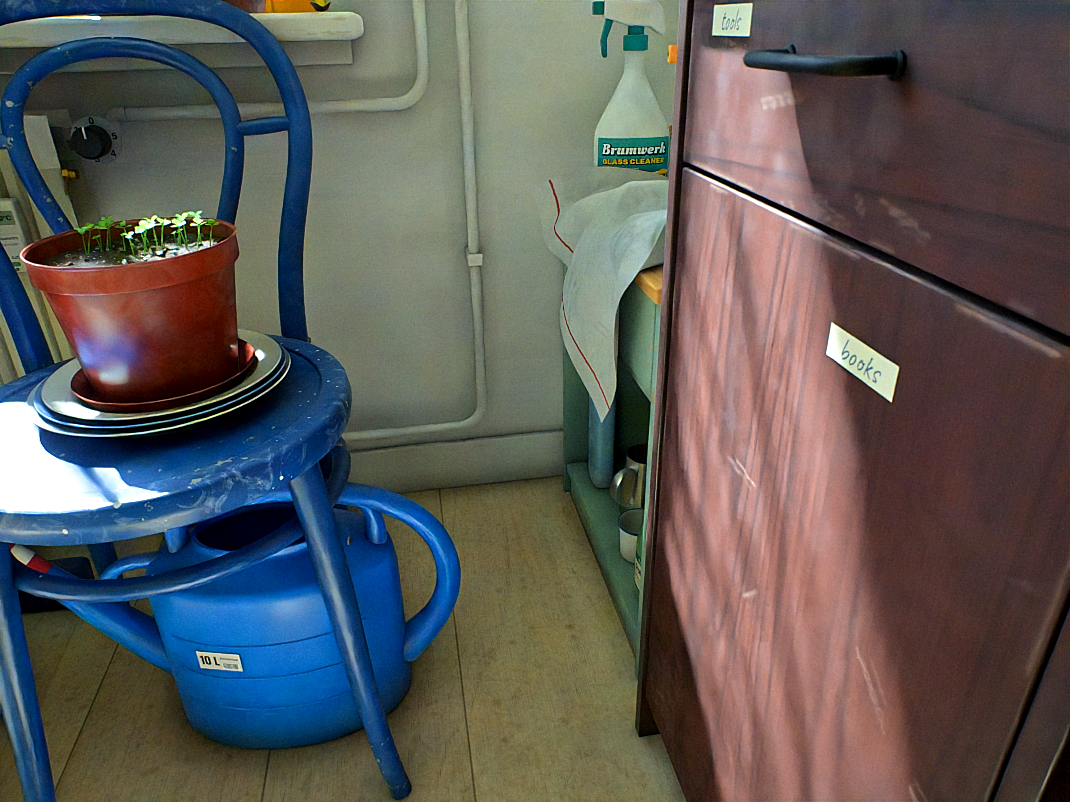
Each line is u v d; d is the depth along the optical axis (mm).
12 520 601
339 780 890
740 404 553
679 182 631
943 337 334
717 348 586
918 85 335
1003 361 302
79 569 1146
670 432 716
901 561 380
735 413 564
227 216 878
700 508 656
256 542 718
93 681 1033
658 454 751
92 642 1099
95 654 1078
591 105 1189
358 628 791
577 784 879
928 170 334
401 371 1333
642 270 813
